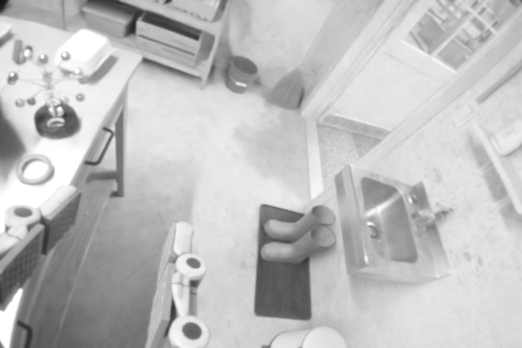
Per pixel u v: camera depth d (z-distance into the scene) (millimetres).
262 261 1594
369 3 1884
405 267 847
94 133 617
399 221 1025
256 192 1853
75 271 1009
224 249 1540
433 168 1058
